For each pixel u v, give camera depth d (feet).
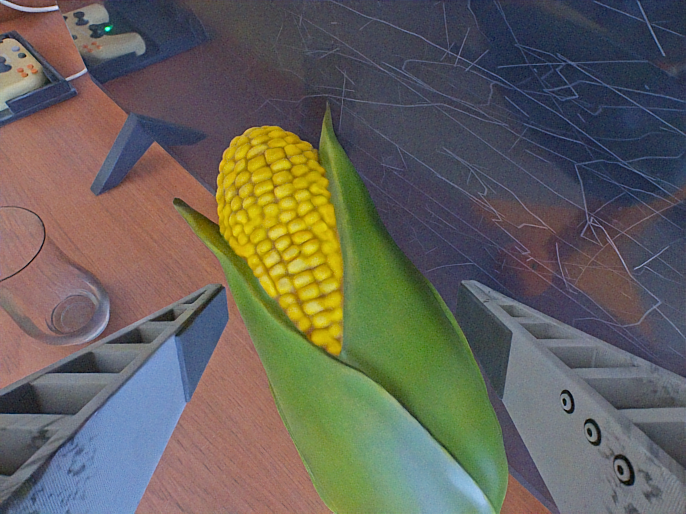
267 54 0.718
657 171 0.385
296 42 0.645
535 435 0.229
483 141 0.507
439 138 0.555
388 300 0.321
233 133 1.012
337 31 0.570
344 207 0.337
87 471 0.168
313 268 0.321
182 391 0.274
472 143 0.521
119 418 0.195
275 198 0.340
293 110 0.765
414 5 0.463
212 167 1.268
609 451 0.164
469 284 0.356
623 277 0.478
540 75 0.410
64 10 1.403
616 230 0.450
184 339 0.271
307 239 0.327
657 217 0.410
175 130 1.311
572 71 0.387
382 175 0.691
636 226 0.431
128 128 1.552
